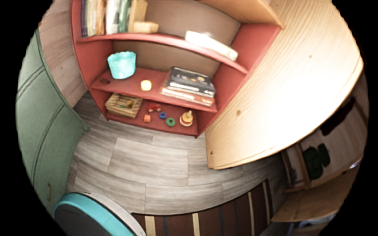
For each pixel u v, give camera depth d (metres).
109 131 0.515
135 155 0.508
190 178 0.537
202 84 0.458
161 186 0.436
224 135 0.555
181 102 0.446
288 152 0.921
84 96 0.536
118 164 0.409
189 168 0.589
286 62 0.193
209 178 0.572
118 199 0.253
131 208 0.251
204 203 0.421
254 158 0.297
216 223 0.302
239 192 0.521
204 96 0.470
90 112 0.500
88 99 0.550
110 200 0.194
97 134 0.444
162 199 0.375
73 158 0.211
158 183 0.443
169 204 0.363
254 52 0.263
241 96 0.467
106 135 0.484
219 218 0.336
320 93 0.077
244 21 0.270
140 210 0.267
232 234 0.212
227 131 0.535
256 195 0.502
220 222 0.309
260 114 0.324
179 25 0.356
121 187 0.319
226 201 0.452
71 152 0.194
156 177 0.467
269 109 0.280
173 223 0.265
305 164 0.422
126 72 0.404
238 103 0.485
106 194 0.230
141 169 0.463
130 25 0.179
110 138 0.488
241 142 0.399
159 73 0.560
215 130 0.679
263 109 0.311
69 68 0.243
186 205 0.386
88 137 0.384
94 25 0.108
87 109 0.495
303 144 0.674
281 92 0.229
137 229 0.127
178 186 0.472
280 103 0.232
